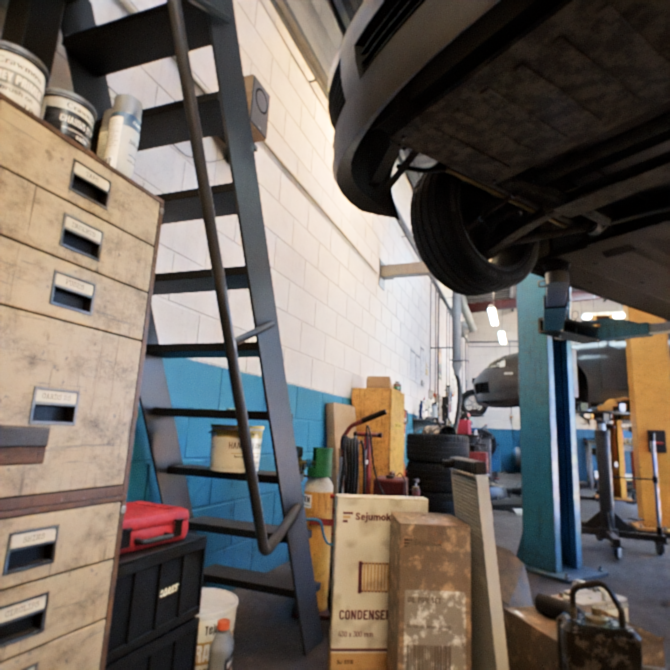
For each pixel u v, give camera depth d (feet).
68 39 4.887
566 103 4.121
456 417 25.615
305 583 5.969
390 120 4.699
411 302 22.402
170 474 6.277
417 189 6.694
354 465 7.651
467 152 4.898
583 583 4.531
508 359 19.831
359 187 6.152
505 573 6.917
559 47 3.540
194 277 5.195
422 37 3.526
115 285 3.316
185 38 3.871
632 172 5.110
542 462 10.583
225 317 4.341
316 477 7.650
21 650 2.634
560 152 4.866
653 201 6.185
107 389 3.228
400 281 20.409
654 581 9.981
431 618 4.768
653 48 3.516
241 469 5.827
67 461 2.931
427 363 25.752
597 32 3.427
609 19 3.287
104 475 3.186
